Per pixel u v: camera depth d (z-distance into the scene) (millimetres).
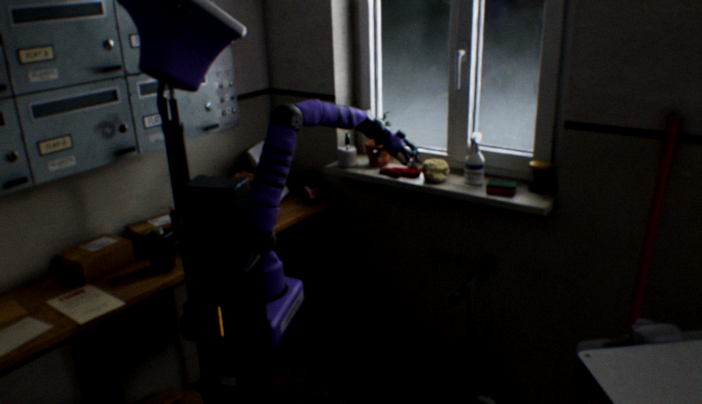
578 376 1536
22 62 1567
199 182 1590
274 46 2570
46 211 1964
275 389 2704
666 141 1799
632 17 1780
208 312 1674
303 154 2673
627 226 1981
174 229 2112
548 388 2346
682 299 1956
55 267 2026
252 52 2543
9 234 1882
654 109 1826
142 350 2383
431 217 2397
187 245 1779
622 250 2015
